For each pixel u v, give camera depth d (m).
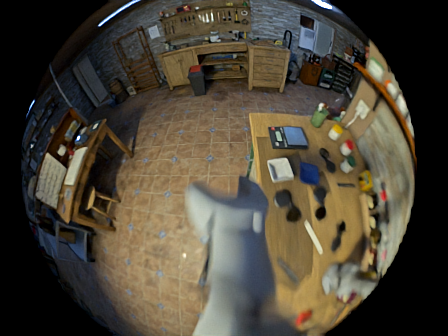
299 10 0.885
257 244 0.115
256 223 0.139
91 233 1.133
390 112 0.171
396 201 0.158
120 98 2.647
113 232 1.239
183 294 0.897
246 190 0.216
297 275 0.289
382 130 0.264
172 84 2.399
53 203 0.585
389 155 0.233
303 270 0.293
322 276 0.259
